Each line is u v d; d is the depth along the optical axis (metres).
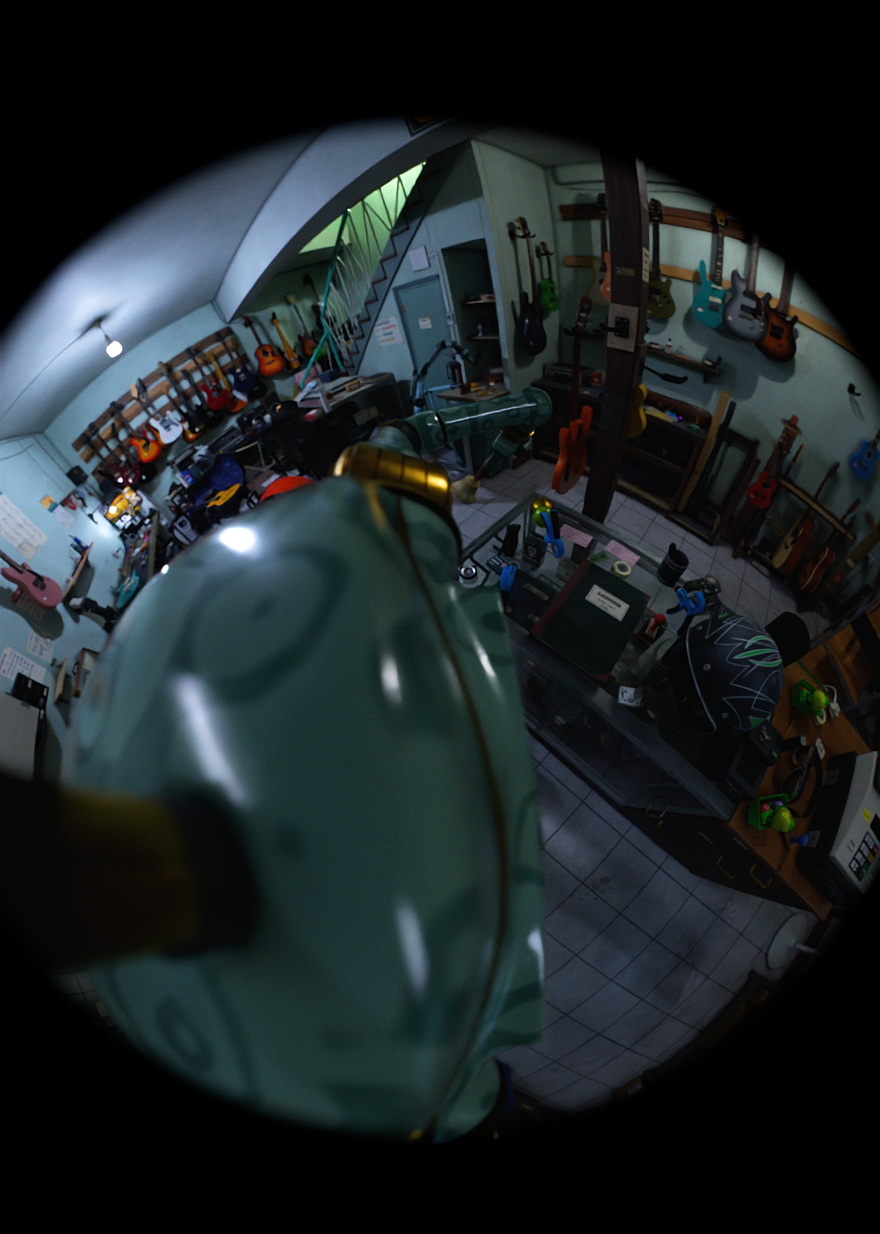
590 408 0.976
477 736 0.087
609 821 1.054
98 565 1.708
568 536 0.809
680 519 1.722
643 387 0.730
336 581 0.069
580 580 0.699
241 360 2.392
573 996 0.586
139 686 0.068
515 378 1.725
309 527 0.085
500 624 0.160
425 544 0.162
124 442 2.047
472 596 0.172
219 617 0.073
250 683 0.059
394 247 1.042
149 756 0.054
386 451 0.198
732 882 0.428
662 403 1.337
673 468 1.483
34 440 0.915
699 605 0.484
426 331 1.739
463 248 0.983
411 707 0.055
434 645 0.083
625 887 0.855
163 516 2.895
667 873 0.814
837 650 0.584
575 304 1.267
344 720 0.051
